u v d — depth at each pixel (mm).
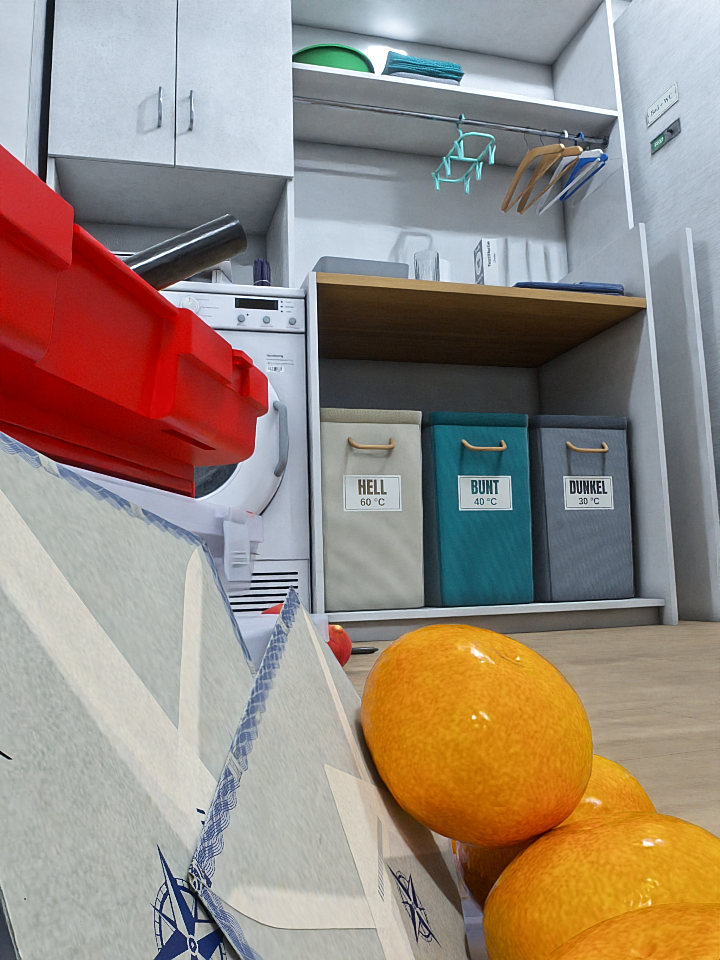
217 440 287
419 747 195
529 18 2688
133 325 226
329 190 2640
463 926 210
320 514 1830
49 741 90
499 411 2696
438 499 2033
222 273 1900
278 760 154
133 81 2098
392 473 2006
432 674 204
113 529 139
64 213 173
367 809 189
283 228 2246
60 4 2073
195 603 158
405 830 211
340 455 1975
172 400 244
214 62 2167
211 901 102
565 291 2087
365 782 201
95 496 138
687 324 2215
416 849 210
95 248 192
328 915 134
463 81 2839
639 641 1603
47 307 174
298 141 2635
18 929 70
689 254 2208
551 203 2630
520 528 2081
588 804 230
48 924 74
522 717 195
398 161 2724
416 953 164
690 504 2202
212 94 2153
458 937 200
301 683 198
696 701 839
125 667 116
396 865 186
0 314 158
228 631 168
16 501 111
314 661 221
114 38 2100
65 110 2038
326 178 2643
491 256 2059
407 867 194
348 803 178
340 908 141
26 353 172
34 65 1896
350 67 2380
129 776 102
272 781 145
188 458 319
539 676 209
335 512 1954
